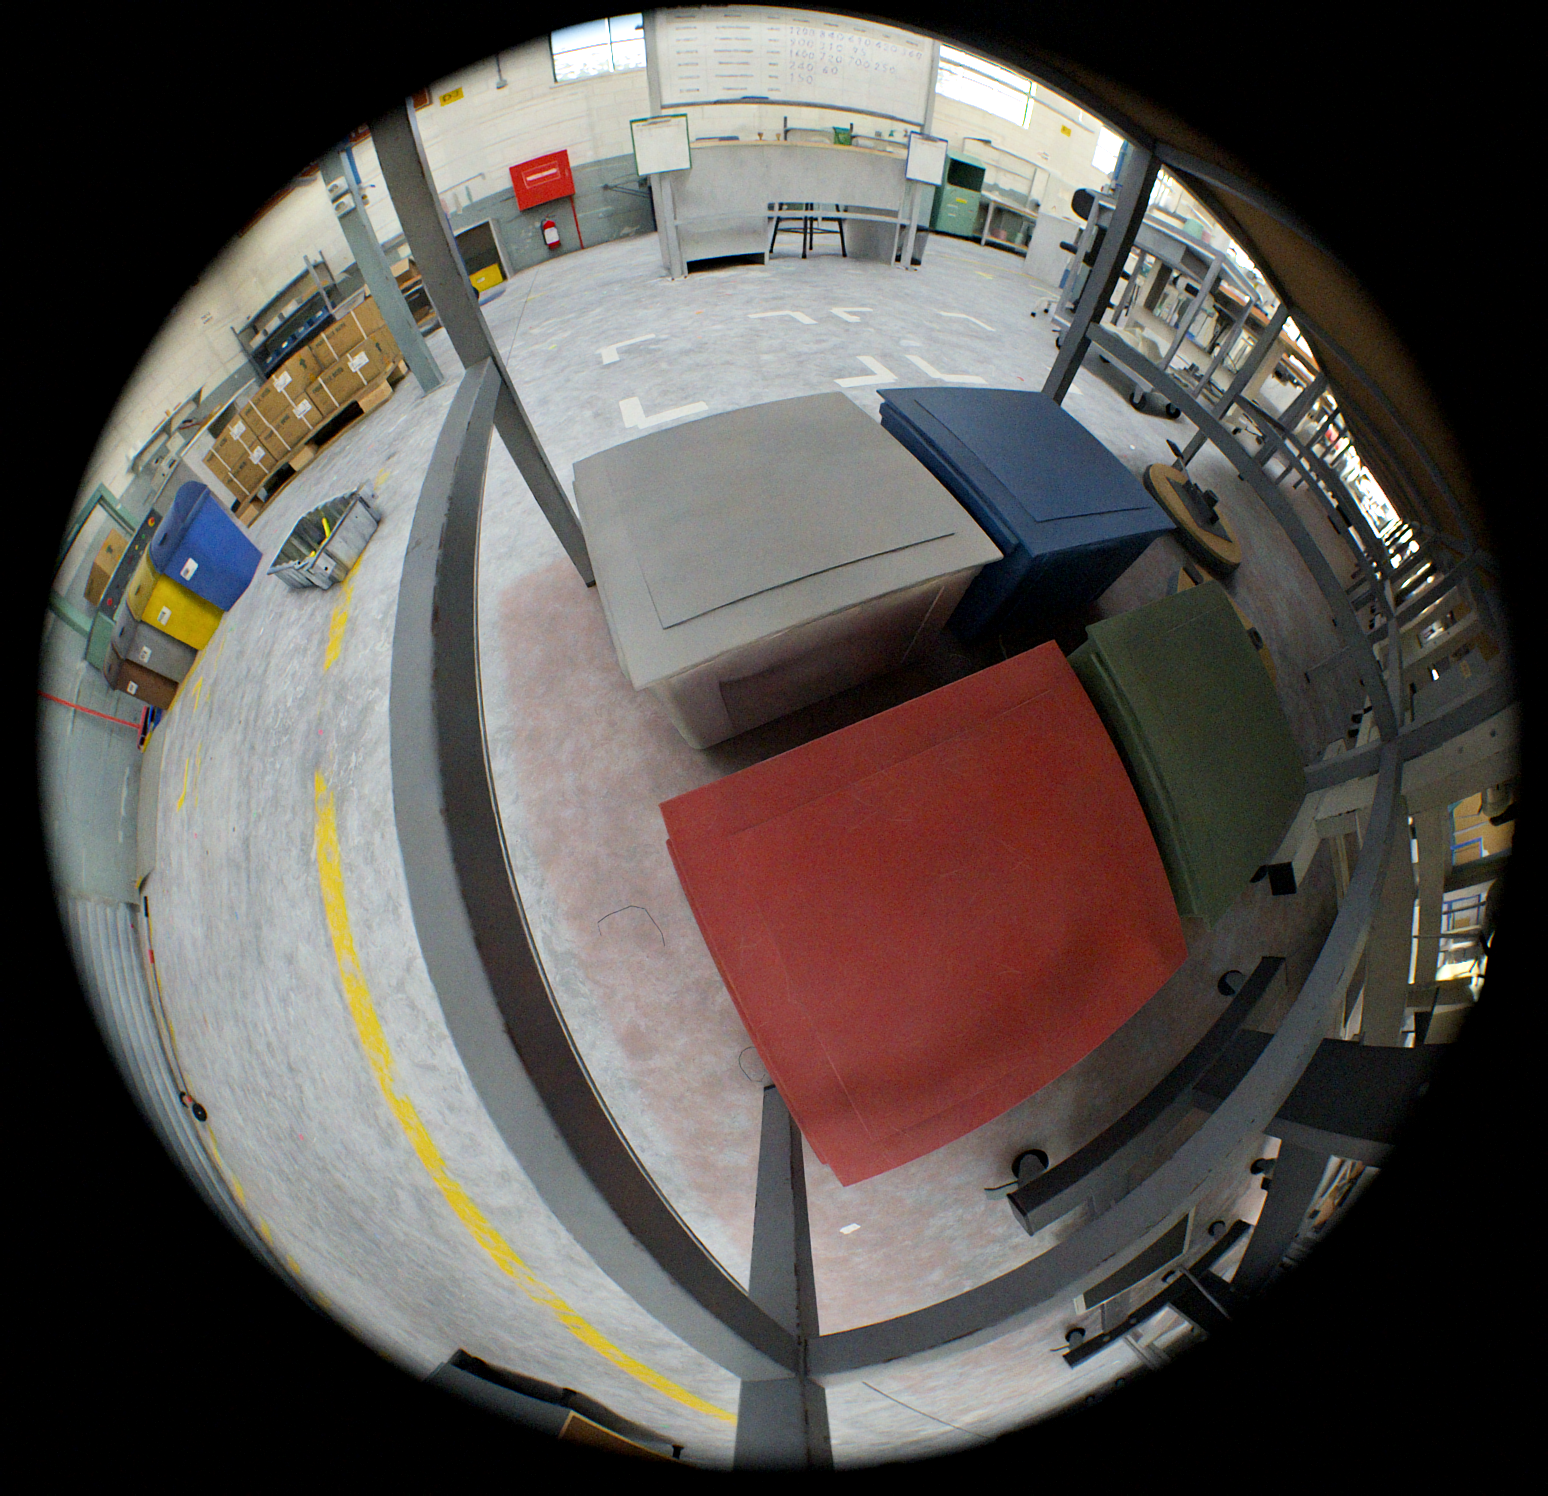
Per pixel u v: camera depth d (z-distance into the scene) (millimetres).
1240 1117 59
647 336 870
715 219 892
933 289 1143
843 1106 200
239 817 426
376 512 635
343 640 549
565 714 498
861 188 811
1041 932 230
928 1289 222
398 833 97
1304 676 543
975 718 277
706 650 292
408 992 374
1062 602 501
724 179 699
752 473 348
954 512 338
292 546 574
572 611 544
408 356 717
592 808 463
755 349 806
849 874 245
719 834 254
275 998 317
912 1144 187
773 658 347
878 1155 185
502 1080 76
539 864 441
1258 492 228
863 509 333
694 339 843
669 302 1002
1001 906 237
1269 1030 304
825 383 738
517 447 314
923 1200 301
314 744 483
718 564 313
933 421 389
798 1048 214
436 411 830
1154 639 301
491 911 103
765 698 419
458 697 127
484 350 203
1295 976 330
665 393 730
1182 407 266
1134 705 282
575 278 1406
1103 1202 203
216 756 468
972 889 241
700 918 246
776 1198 177
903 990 223
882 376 759
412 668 114
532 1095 76
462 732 123
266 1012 298
